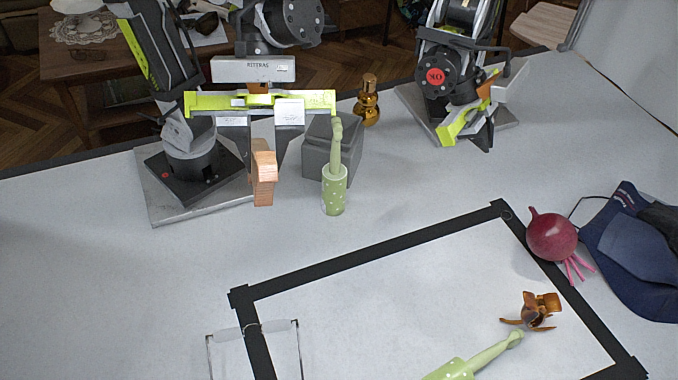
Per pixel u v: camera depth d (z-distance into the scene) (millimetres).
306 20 583
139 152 1030
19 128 2210
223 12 2046
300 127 639
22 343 779
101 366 761
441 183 1034
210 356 751
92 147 2094
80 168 1016
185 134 867
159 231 925
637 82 1220
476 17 715
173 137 902
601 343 821
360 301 850
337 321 825
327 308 839
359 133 990
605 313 857
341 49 2716
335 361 781
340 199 934
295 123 635
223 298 842
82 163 1025
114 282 853
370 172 1045
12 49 2576
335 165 878
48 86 2403
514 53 1358
